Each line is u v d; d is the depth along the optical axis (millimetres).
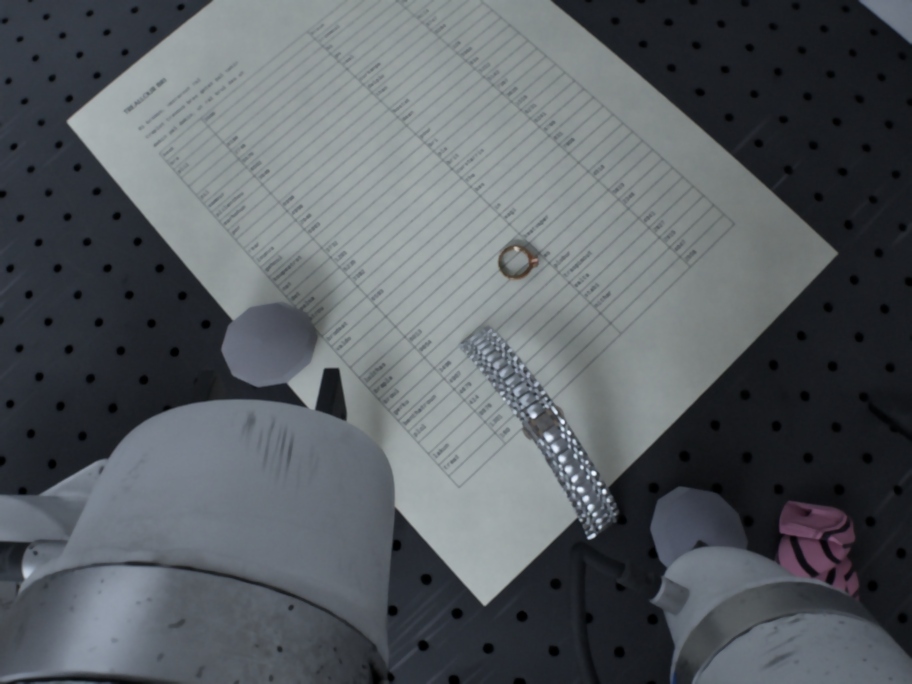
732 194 409
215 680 98
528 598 366
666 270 401
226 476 140
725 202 408
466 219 414
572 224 410
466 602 367
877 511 366
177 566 111
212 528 130
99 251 423
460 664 361
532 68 434
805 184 409
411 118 431
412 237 414
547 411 344
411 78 437
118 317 413
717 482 374
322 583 124
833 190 407
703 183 412
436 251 411
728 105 423
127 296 419
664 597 245
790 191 408
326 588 121
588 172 417
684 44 433
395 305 405
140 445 152
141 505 135
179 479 139
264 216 422
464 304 403
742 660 195
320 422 159
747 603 216
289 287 411
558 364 393
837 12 434
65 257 424
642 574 247
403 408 392
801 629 193
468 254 409
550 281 403
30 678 97
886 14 425
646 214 409
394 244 413
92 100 448
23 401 405
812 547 350
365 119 432
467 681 359
